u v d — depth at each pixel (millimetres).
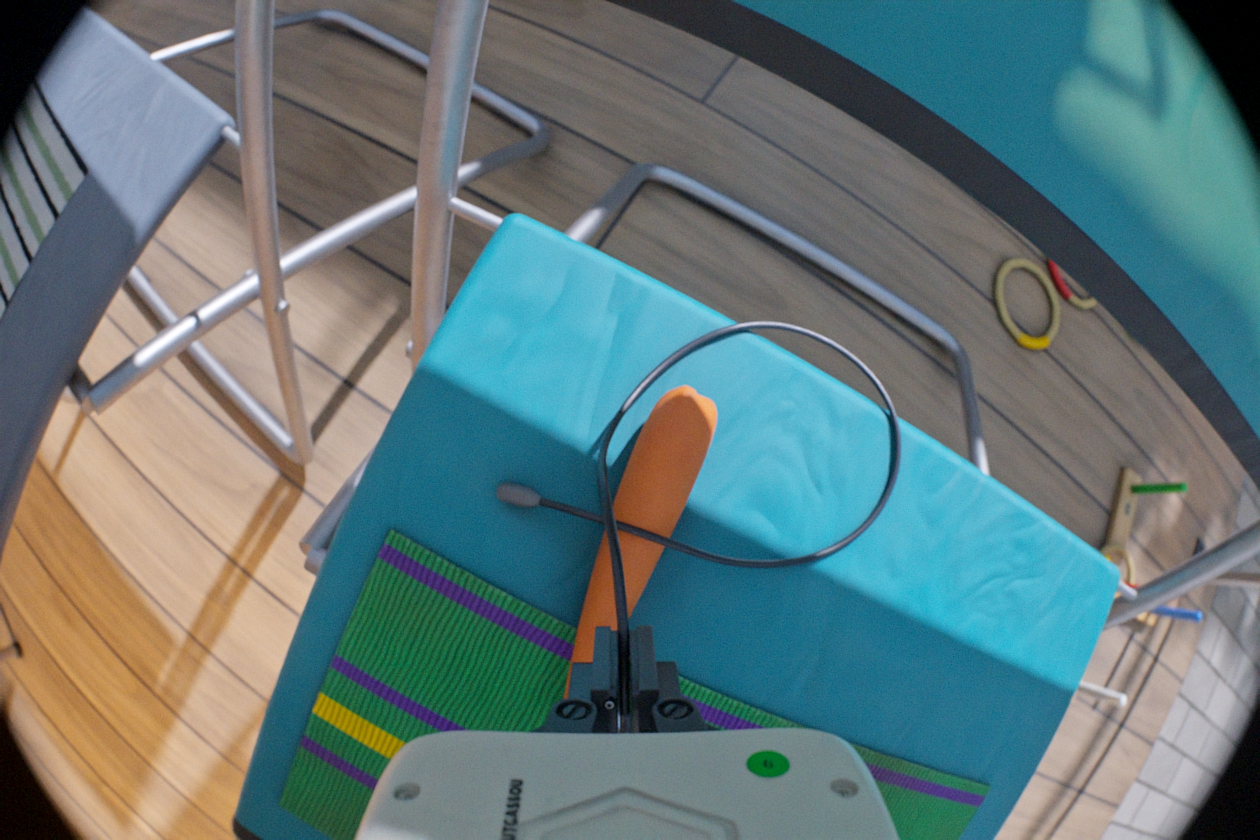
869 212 786
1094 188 161
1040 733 293
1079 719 749
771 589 289
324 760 259
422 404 284
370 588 271
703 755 109
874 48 166
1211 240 143
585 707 152
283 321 433
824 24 166
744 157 778
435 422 284
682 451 261
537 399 288
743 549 289
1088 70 132
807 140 789
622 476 288
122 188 278
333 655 269
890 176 796
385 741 264
